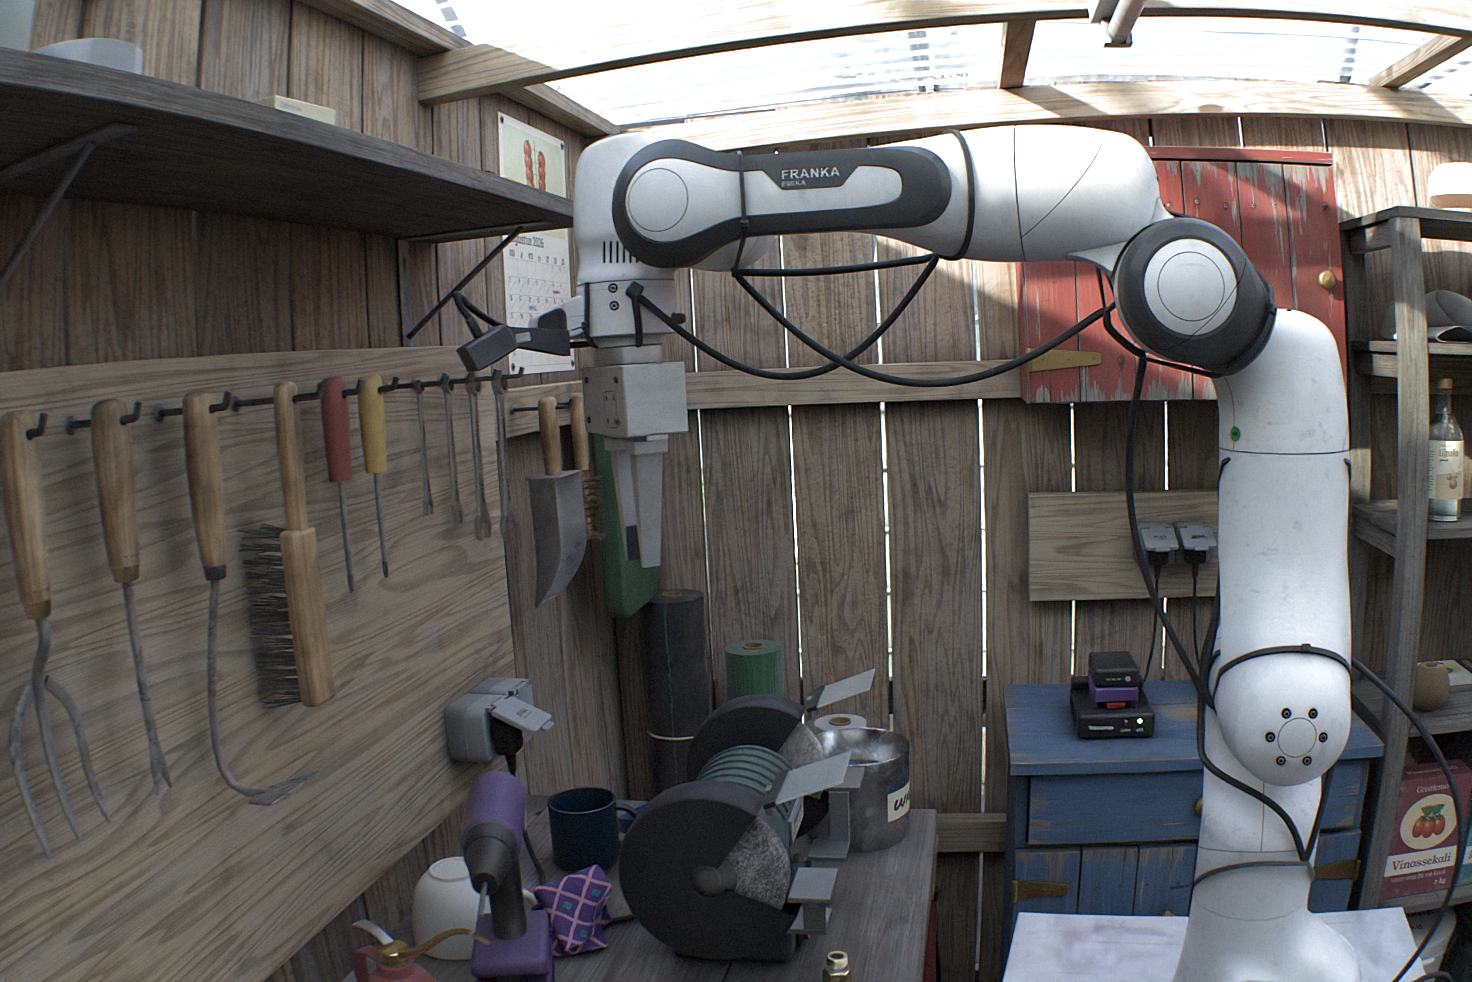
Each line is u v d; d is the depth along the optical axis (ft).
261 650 3.047
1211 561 6.339
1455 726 5.041
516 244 5.601
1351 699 5.828
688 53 4.288
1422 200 5.817
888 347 6.720
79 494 2.343
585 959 3.625
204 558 2.643
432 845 4.528
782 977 3.462
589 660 6.623
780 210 2.599
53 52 1.790
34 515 1.964
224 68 3.117
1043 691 6.500
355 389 3.266
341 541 3.595
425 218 3.875
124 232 2.719
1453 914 5.603
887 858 4.316
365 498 3.760
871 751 4.766
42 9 2.193
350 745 3.585
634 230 2.668
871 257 6.659
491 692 4.513
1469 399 5.933
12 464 1.918
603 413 3.148
